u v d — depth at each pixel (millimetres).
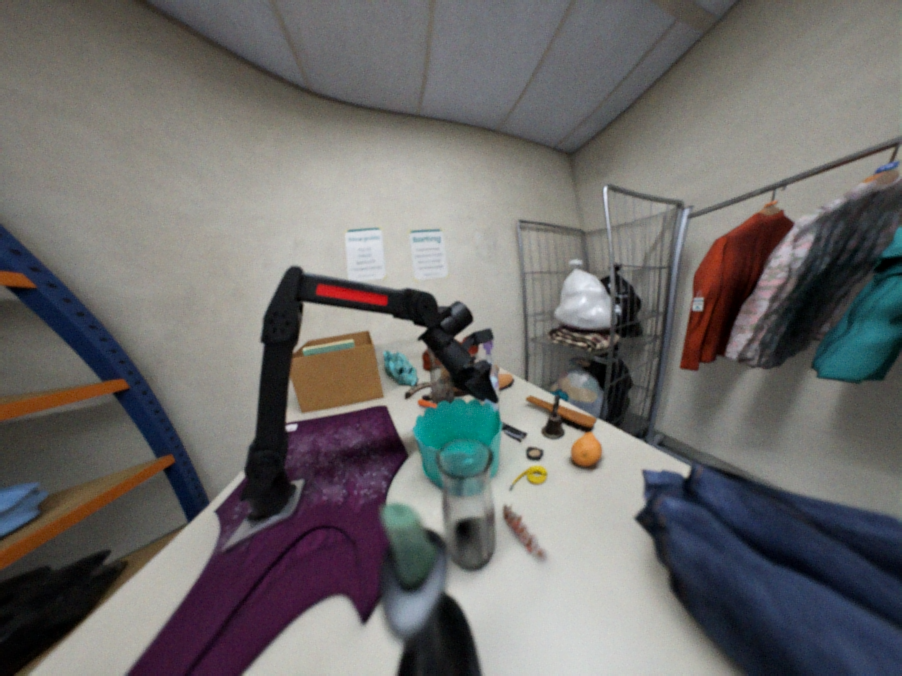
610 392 1310
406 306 400
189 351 880
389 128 1037
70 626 744
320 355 717
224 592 241
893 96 733
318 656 199
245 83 822
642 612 204
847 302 772
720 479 243
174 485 887
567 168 1523
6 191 722
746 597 166
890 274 538
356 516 305
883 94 740
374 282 1183
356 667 190
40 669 251
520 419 599
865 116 752
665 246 1078
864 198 614
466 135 1198
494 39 783
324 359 724
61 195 741
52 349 784
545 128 1219
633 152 1141
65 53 724
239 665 204
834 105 779
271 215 919
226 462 1006
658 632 197
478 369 374
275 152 875
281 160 888
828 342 634
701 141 948
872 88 749
